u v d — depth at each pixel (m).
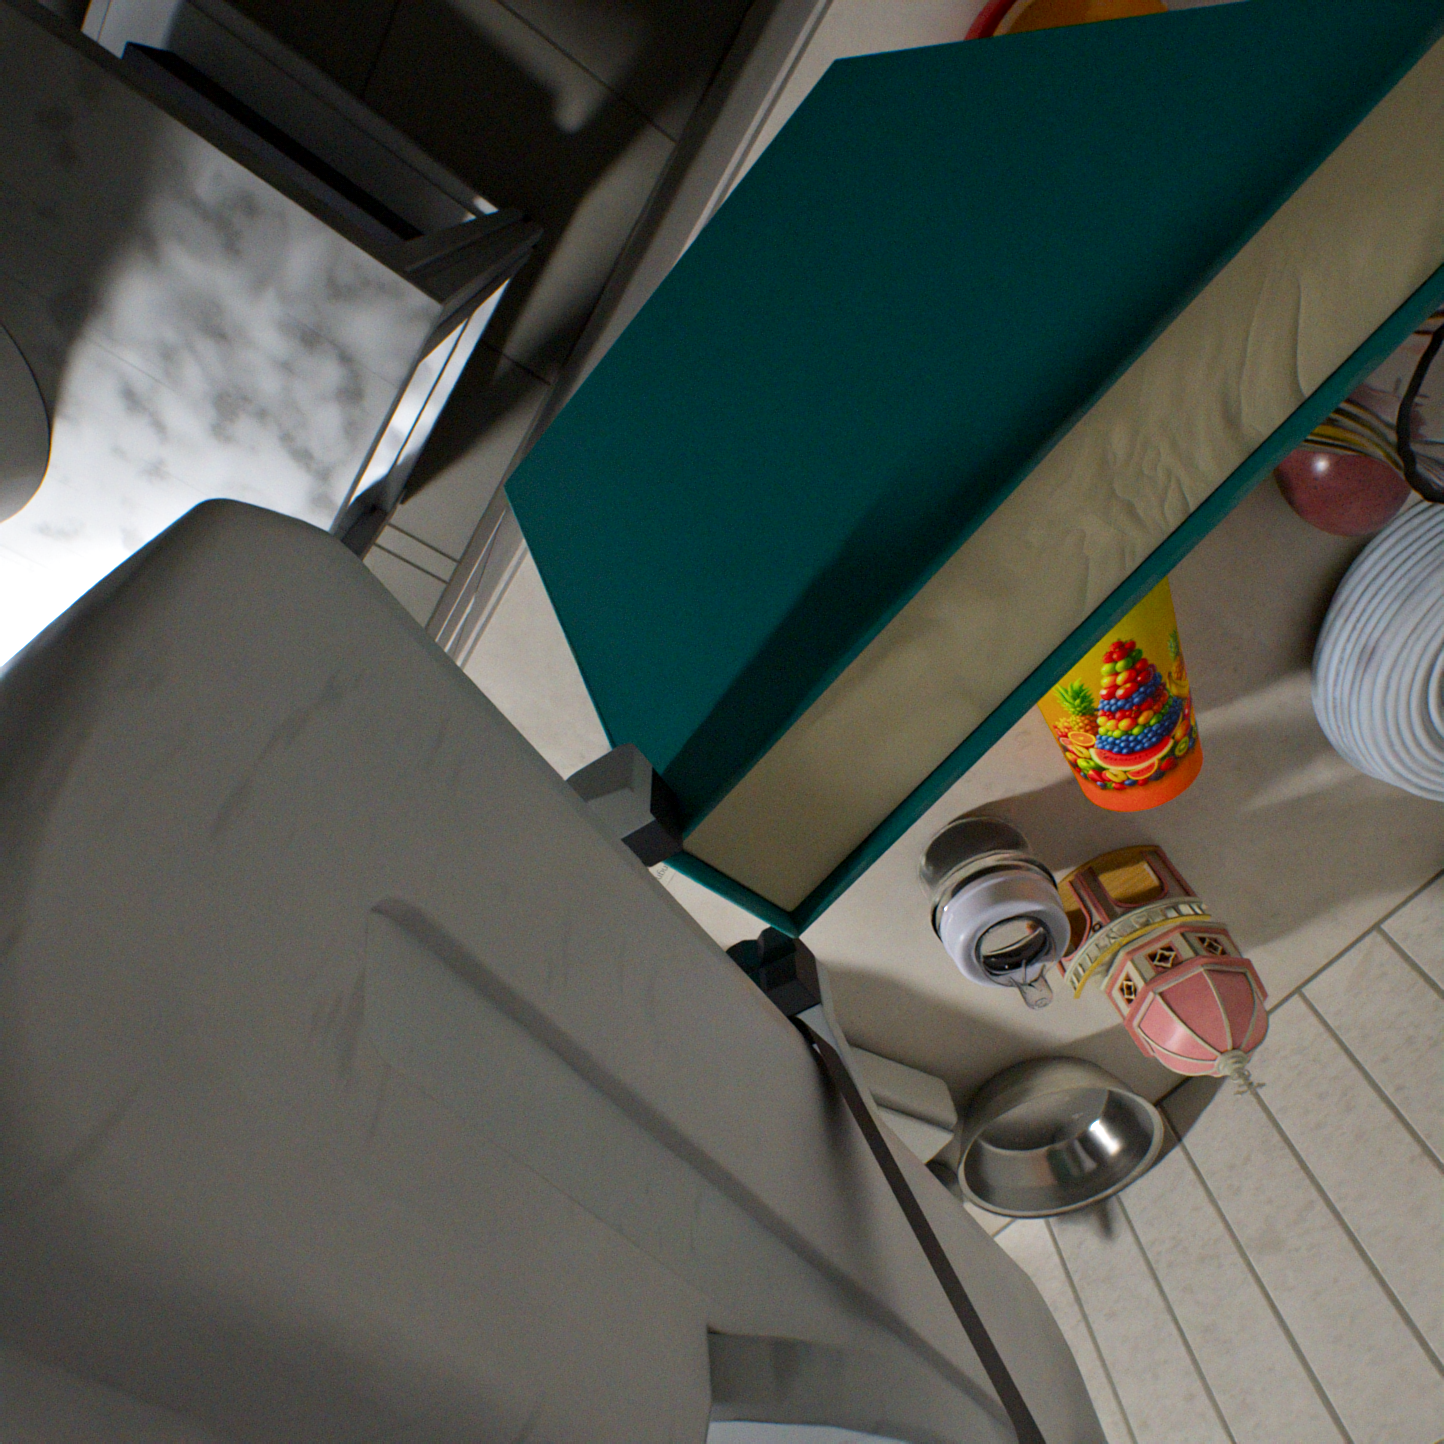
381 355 0.509
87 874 0.056
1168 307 0.141
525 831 0.102
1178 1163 0.724
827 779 0.176
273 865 0.069
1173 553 0.167
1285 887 0.643
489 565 0.696
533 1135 0.084
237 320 0.493
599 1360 0.074
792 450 0.203
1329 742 0.579
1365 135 0.139
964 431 0.163
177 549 0.078
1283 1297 0.621
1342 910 0.661
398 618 0.100
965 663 0.171
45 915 0.053
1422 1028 0.619
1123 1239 0.736
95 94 0.437
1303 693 0.558
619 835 0.141
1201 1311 0.662
